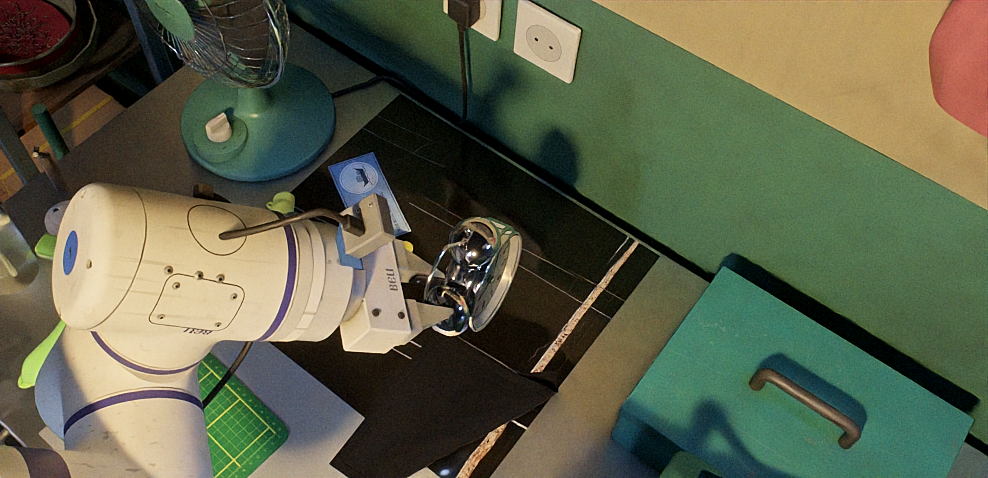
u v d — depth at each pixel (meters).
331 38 1.396
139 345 0.641
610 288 1.131
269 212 0.678
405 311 0.738
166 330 0.624
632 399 0.955
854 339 1.086
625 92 1.051
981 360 0.976
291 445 1.008
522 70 1.146
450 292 0.803
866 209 0.938
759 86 0.921
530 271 1.142
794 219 1.015
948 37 0.699
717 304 1.022
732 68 0.928
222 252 0.622
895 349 1.052
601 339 1.093
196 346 0.655
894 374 0.980
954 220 0.876
